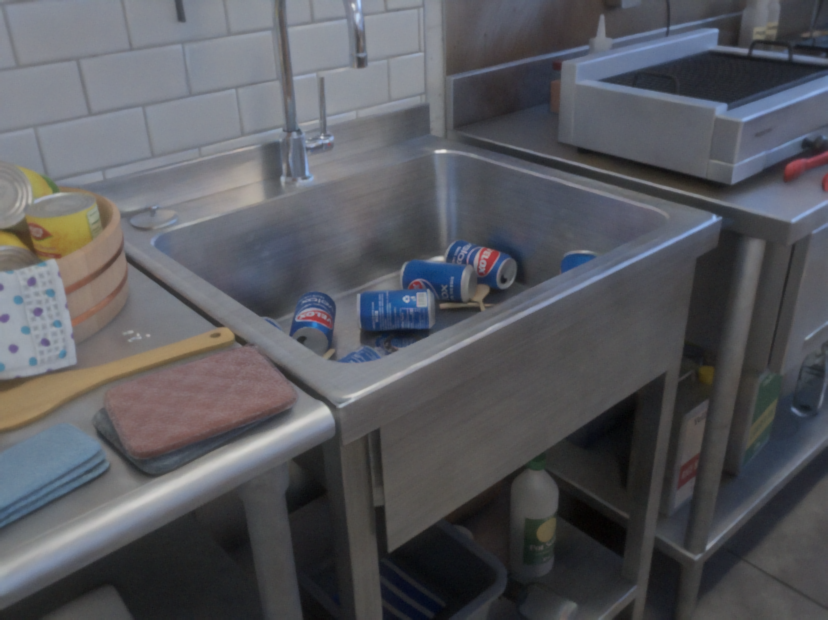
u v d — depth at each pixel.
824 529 1.785
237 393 0.699
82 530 0.591
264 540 0.781
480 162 1.363
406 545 1.464
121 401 0.695
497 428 0.908
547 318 0.889
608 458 1.690
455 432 0.857
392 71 1.402
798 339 1.256
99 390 0.754
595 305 0.948
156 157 1.169
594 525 1.819
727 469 1.629
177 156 1.188
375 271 1.390
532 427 0.958
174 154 1.185
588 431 1.699
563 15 1.648
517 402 0.918
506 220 1.354
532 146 1.415
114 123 1.109
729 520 1.515
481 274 1.334
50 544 0.578
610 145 1.290
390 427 0.782
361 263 1.364
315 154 1.283
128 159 1.140
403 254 1.423
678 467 1.466
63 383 0.755
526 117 1.594
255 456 0.672
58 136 1.065
